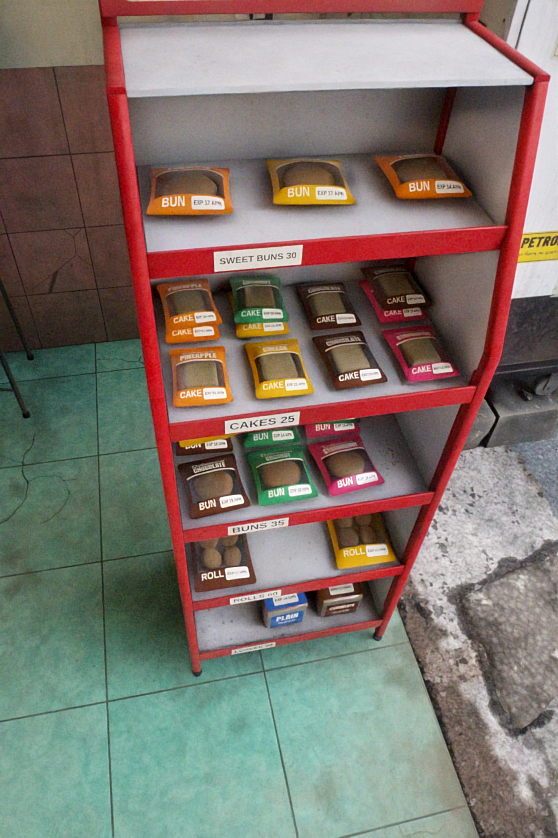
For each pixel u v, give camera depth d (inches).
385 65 28.21
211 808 54.63
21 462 79.26
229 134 35.39
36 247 81.48
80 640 64.27
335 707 60.95
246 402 36.36
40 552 70.88
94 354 93.45
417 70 27.97
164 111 33.70
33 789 54.91
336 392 37.24
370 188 34.91
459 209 33.80
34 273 84.24
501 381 84.16
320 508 44.19
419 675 63.45
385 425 50.51
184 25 30.80
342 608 60.92
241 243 30.55
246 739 58.62
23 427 83.24
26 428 83.15
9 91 67.09
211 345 39.57
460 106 35.38
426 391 36.86
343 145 37.33
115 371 91.17
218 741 58.39
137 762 56.84
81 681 61.49
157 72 26.38
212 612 62.27
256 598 52.18
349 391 37.35
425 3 31.83
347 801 55.47
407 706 61.29
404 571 54.29
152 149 35.10
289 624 61.78
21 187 75.17
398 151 38.28
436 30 32.26
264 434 48.03
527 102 28.90
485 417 79.49
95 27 64.35
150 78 25.88
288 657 64.10
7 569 69.25
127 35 29.53
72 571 69.48
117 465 79.70
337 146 37.30
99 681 61.58
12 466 78.90
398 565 53.76
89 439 82.36
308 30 31.19
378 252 31.29
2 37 63.17
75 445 81.58
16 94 67.47
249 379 37.65
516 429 82.39
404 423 50.38
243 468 46.94
